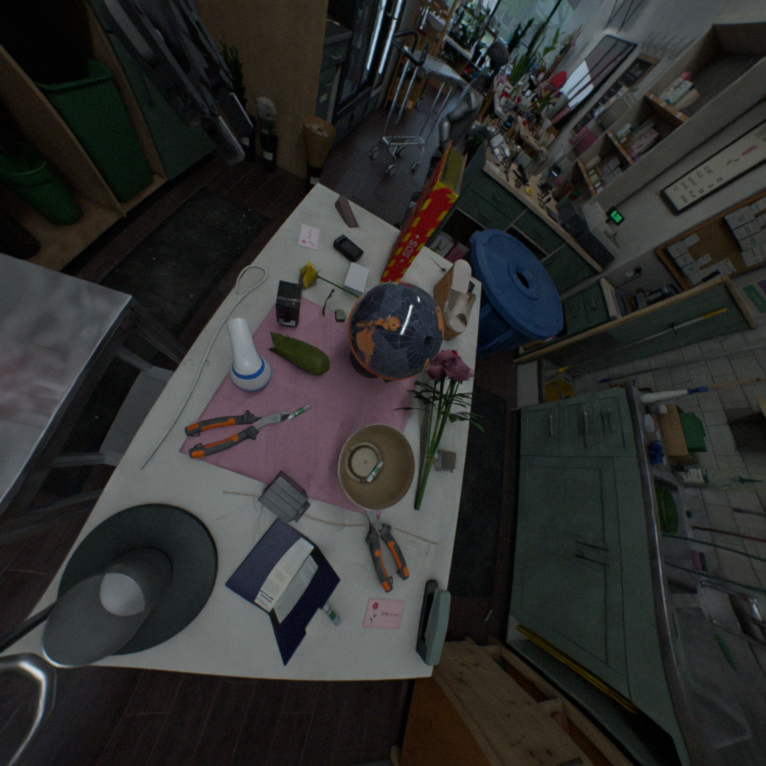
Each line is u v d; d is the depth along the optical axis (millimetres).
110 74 788
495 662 1153
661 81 1408
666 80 1400
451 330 660
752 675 816
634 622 834
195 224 1365
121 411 793
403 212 2266
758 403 948
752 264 1176
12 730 610
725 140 1108
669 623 759
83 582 226
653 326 1372
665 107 1299
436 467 552
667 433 1207
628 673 784
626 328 1463
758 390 1046
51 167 820
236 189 1568
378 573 422
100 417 923
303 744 838
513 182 1357
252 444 425
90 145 839
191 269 1279
